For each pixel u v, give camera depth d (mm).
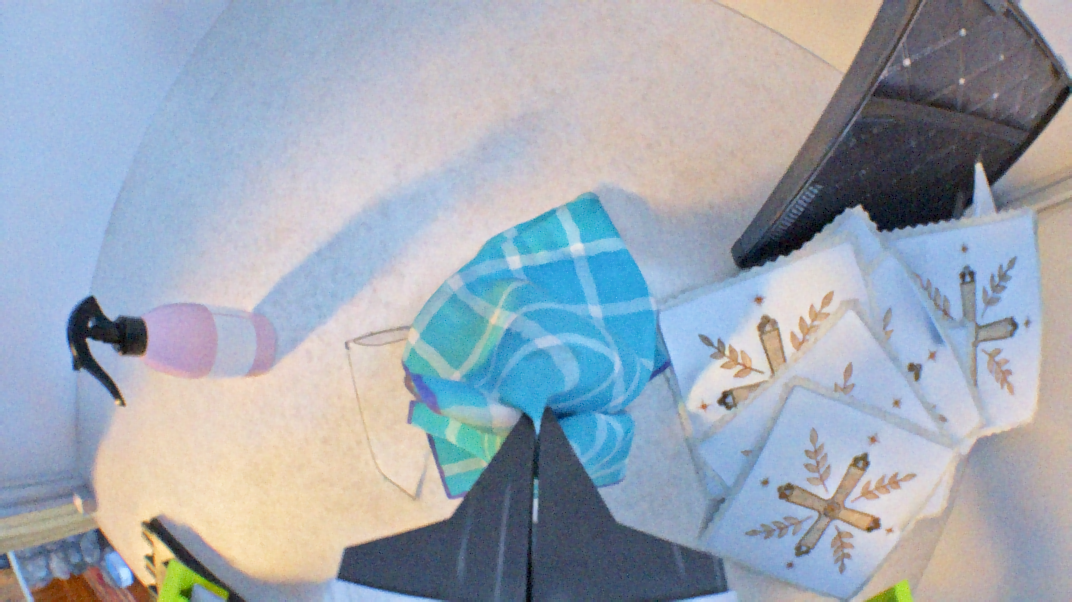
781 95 336
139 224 314
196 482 279
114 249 310
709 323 275
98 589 763
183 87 340
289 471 286
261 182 319
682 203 318
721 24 347
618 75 334
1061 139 122
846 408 216
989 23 64
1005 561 133
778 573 239
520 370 132
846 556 207
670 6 349
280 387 295
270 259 309
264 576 269
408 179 319
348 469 288
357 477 287
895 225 279
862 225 214
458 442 271
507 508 77
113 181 302
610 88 332
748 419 260
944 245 180
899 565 269
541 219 304
